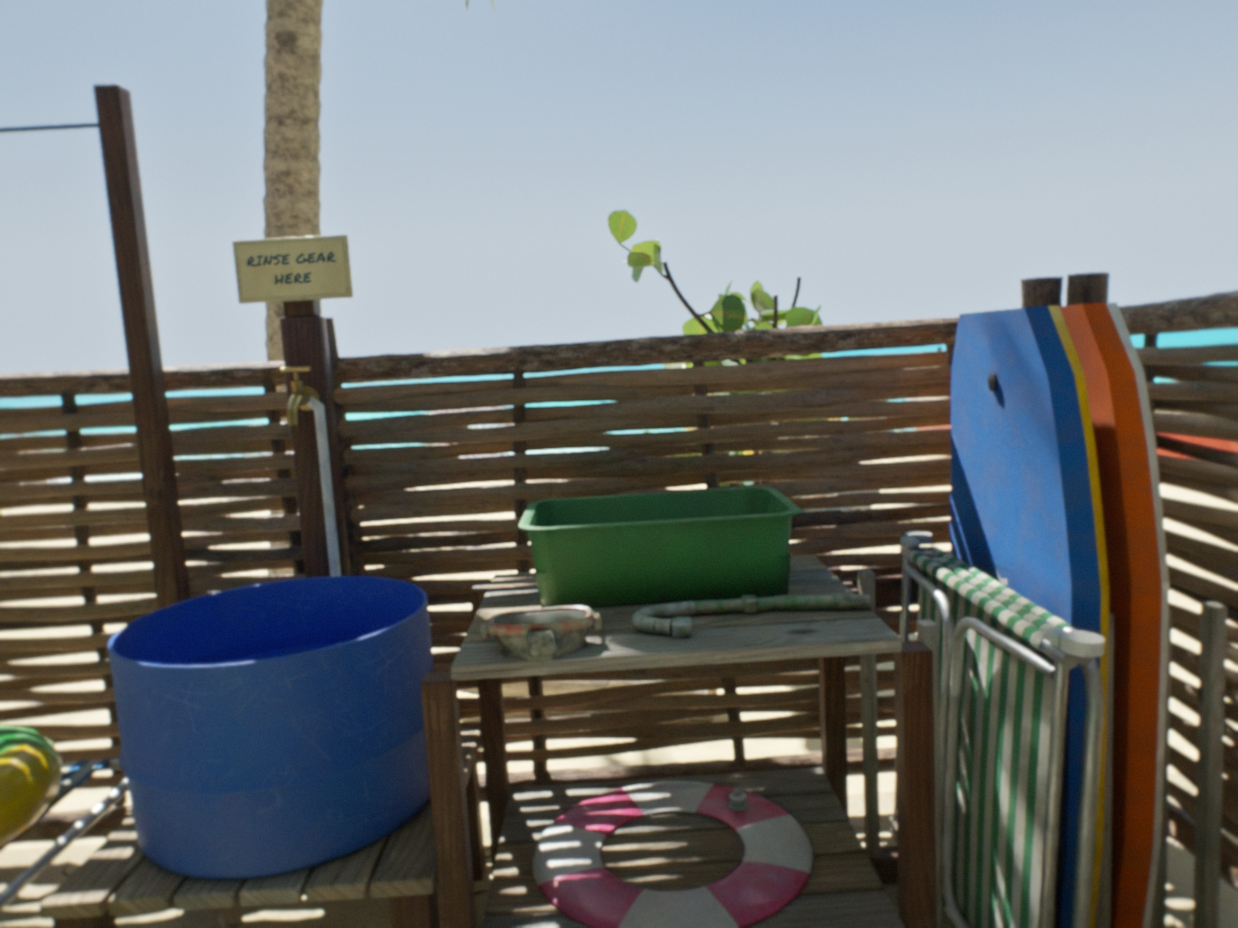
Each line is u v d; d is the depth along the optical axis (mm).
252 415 1911
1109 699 1381
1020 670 1317
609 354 1883
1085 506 1312
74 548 1899
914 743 1330
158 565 1826
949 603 1523
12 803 1464
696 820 1715
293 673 1323
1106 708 1348
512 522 1915
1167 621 1329
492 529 1919
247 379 1882
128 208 1739
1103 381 1352
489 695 1819
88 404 1906
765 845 1602
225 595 1730
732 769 2000
